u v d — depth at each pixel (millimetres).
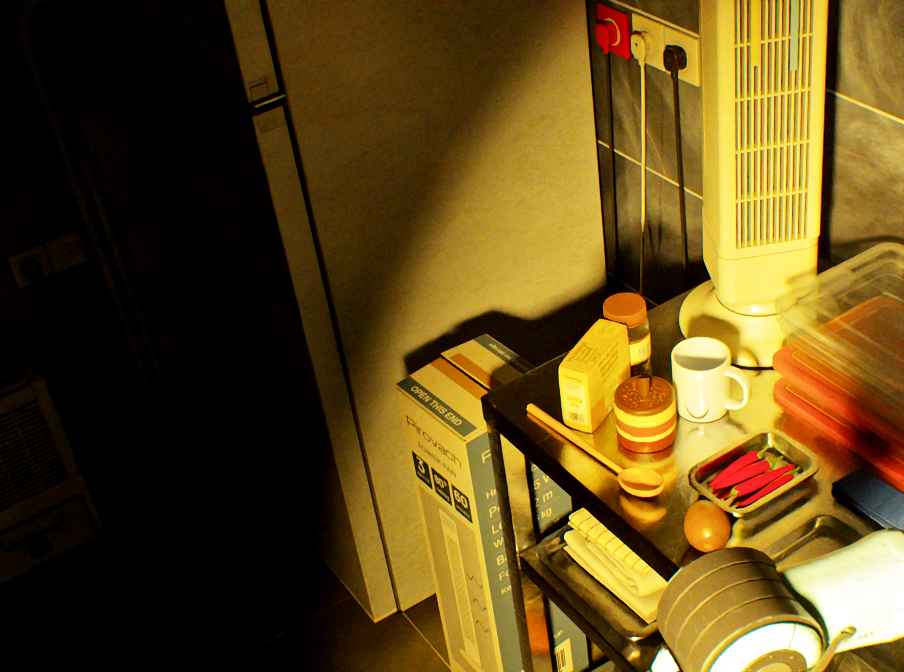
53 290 3110
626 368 1981
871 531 1707
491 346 2293
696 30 2175
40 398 2907
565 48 2380
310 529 2951
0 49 2796
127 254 3069
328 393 2444
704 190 1986
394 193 2321
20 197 2965
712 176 1912
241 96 2105
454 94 2295
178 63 2331
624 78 2410
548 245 2575
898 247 1976
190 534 3168
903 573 1072
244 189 2303
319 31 2100
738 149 1836
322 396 2439
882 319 1948
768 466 1810
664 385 1879
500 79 2333
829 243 2108
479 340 2311
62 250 3067
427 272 2441
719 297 2006
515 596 2281
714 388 1880
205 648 2872
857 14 1853
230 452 3395
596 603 2057
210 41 2125
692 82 2226
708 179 1944
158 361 3176
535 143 2442
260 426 2954
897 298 1995
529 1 2292
